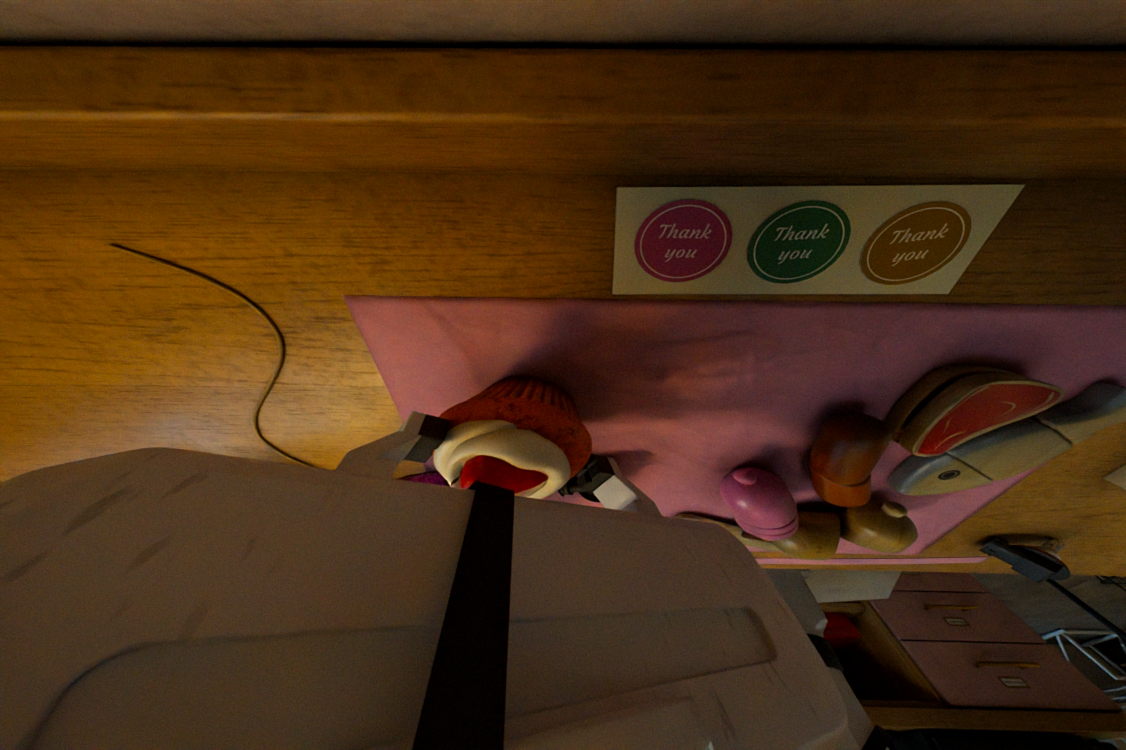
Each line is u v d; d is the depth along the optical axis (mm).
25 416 201
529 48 59
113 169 116
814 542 215
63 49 60
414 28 57
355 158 96
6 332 164
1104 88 61
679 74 61
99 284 147
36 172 120
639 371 171
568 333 158
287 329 159
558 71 61
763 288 141
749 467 211
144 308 154
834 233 126
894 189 118
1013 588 2301
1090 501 235
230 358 171
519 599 69
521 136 74
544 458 124
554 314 151
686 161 96
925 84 61
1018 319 149
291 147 85
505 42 61
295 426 202
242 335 162
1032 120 64
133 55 61
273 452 218
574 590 78
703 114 64
